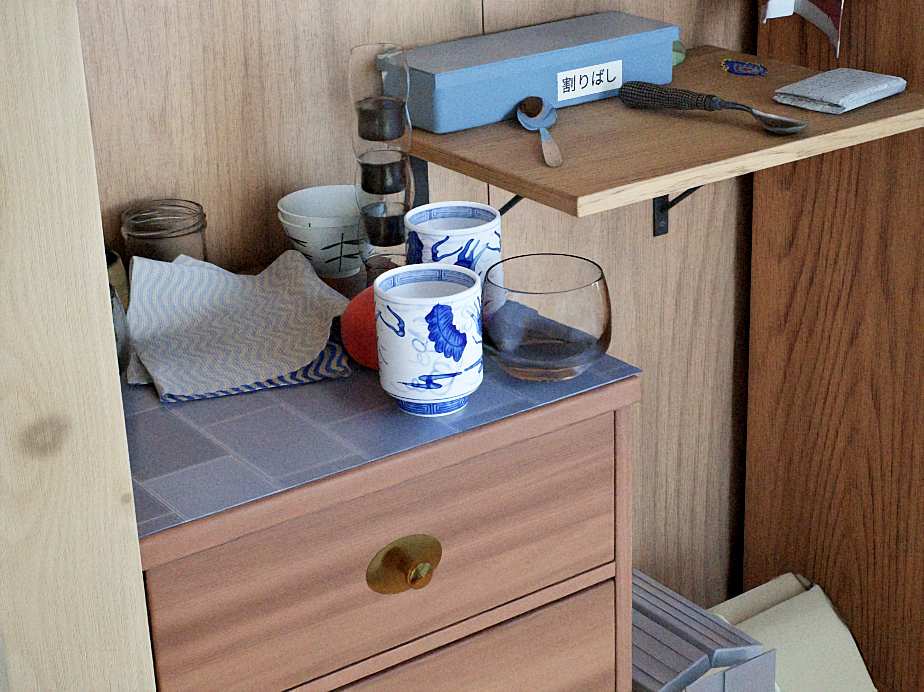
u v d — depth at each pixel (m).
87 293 0.873
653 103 1.490
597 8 1.632
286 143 1.482
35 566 0.900
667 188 1.333
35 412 0.875
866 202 1.652
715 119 1.468
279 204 1.431
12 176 0.833
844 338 1.719
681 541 1.908
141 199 1.420
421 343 1.147
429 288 1.203
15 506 0.884
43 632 0.914
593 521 1.257
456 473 1.170
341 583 1.140
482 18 1.563
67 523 0.904
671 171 1.336
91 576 0.921
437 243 1.266
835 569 1.811
